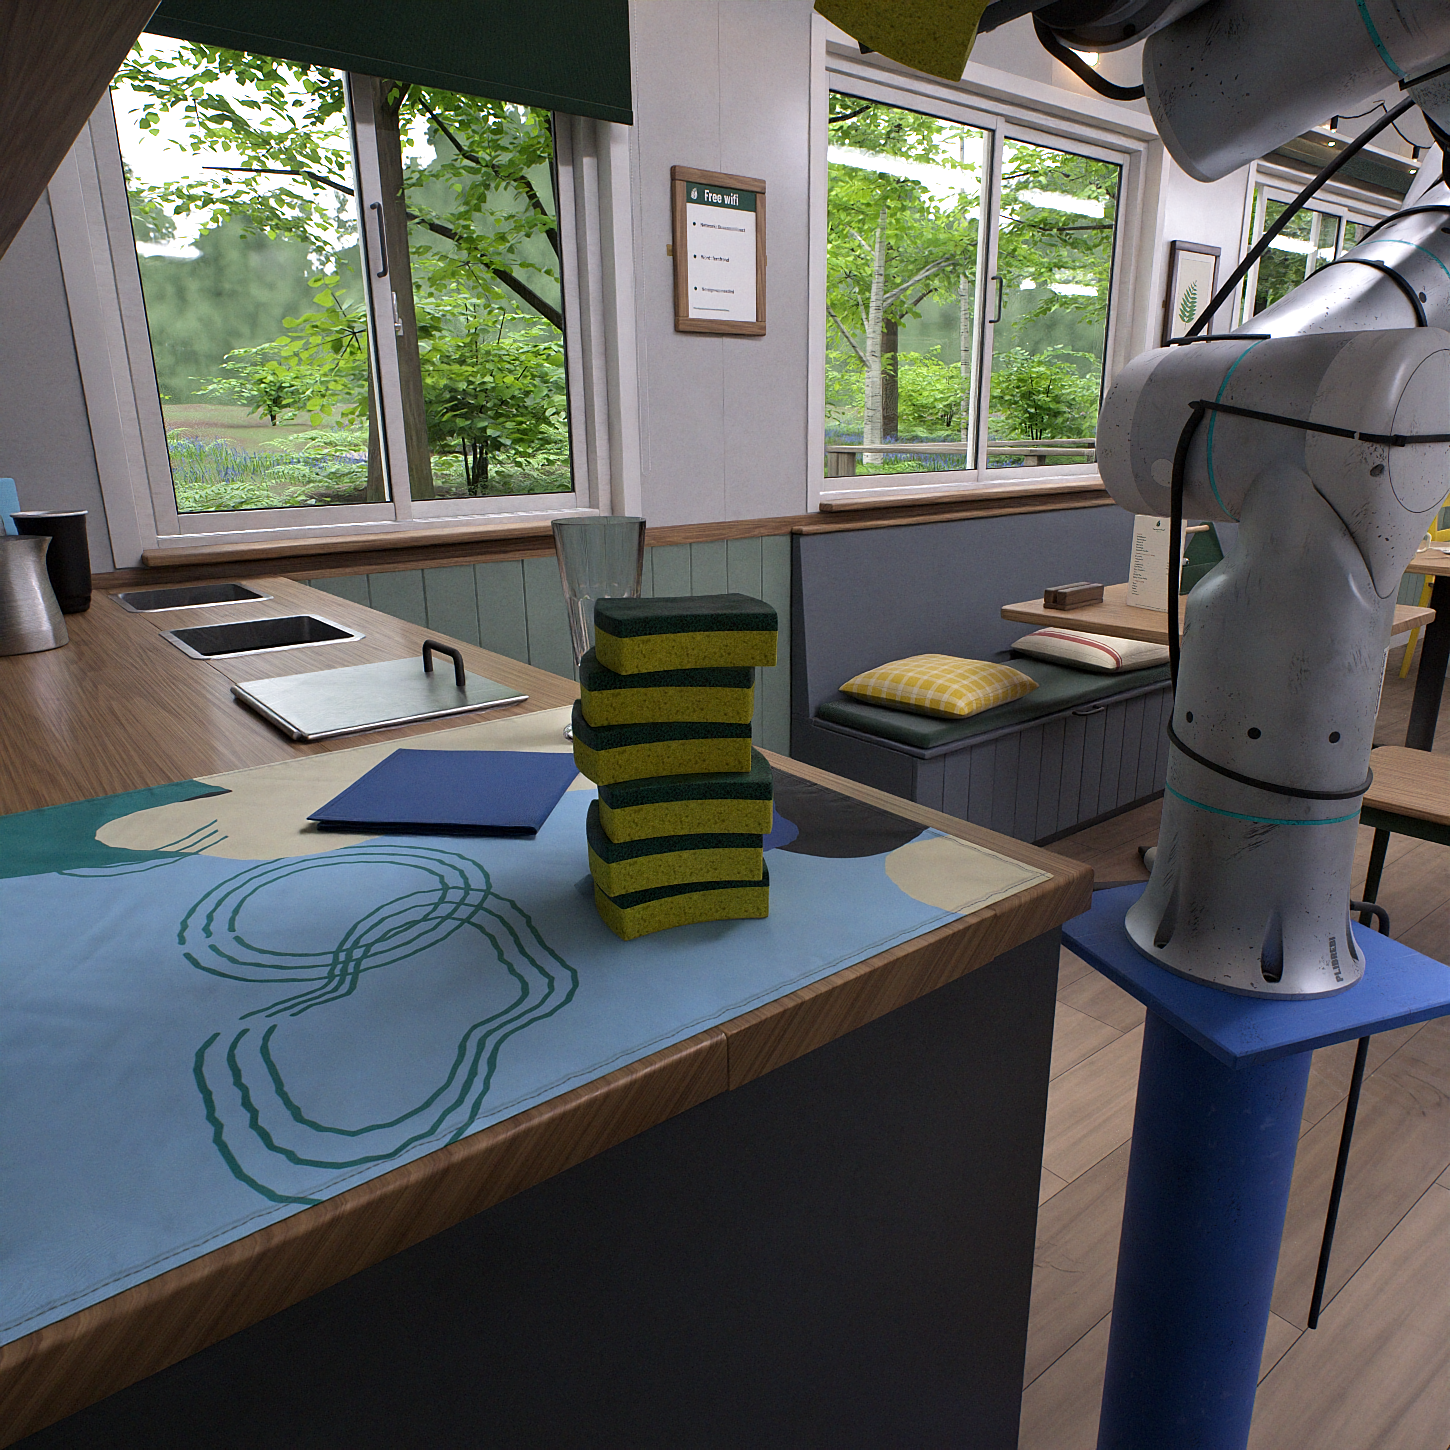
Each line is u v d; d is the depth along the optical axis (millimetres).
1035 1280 1464
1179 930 728
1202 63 599
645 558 2429
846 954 509
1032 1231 667
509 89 1943
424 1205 367
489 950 516
